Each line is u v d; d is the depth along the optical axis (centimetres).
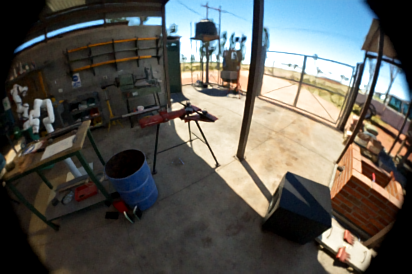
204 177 154.4
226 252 82.9
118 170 114.0
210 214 113.8
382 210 45.7
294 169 160.0
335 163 160.2
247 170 163.3
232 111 340.2
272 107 383.4
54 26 115.3
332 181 126.3
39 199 86.7
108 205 110.1
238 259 77.2
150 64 288.6
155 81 251.8
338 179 109.8
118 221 98.4
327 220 59.5
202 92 519.9
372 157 150.1
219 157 185.8
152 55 280.5
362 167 107.8
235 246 86.8
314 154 185.3
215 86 637.3
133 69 269.9
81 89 213.5
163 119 129.5
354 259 41.1
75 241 68.1
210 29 464.0
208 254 81.9
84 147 195.2
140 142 214.9
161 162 174.8
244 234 95.4
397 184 51.5
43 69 135.8
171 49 427.5
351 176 77.1
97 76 225.5
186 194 133.1
